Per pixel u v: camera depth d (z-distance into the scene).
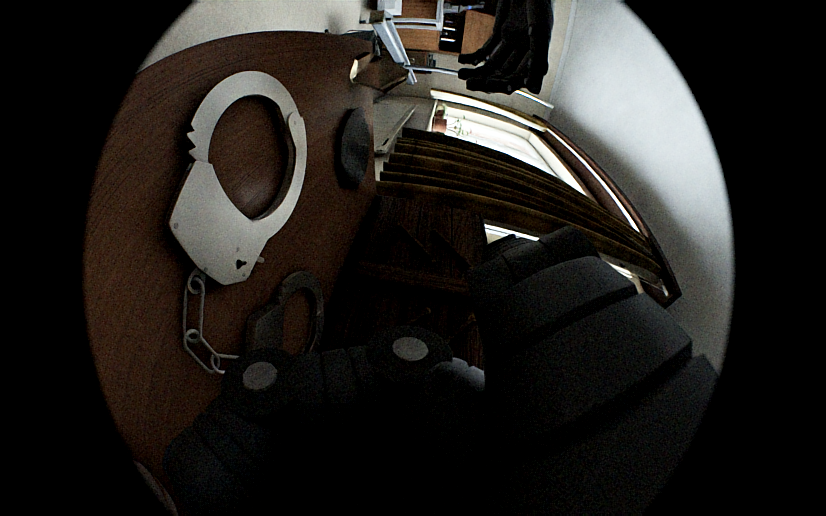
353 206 0.236
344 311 0.201
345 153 0.167
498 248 0.054
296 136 0.090
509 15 0.117
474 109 2.068
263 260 0.091
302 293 0.149
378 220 0.287
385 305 0.209
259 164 0.077
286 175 0.099
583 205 0.507
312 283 0.152
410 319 0.193
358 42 0.118
